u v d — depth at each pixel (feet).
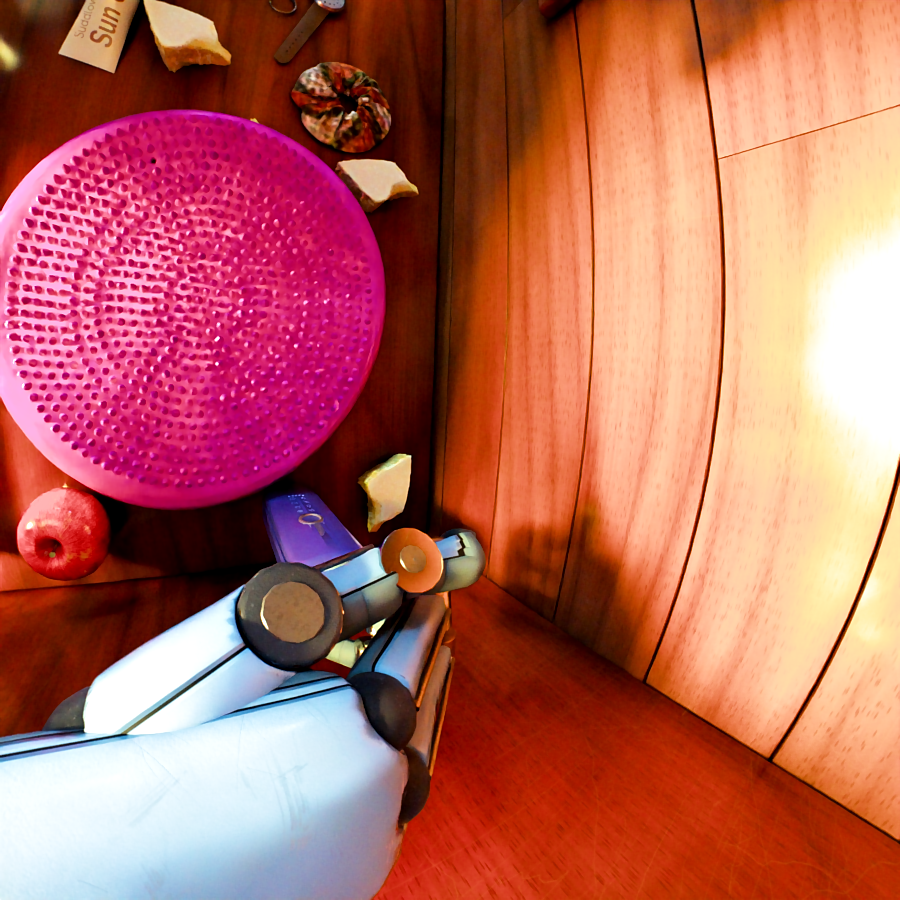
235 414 0.875
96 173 0.565
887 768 0.229
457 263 1.151
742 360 0.462
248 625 0.197
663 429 0.603
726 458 0.498
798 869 0.212
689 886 0.234
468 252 1.094
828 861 0.206
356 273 0.970
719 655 0.482
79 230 0.582
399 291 1.176
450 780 0.436
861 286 0.293
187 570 0.961
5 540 0.660
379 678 0.210
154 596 0.832
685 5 0.377
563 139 0.706
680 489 0.575
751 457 0.459
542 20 0.660
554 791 0.402
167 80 0.661
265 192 0.786
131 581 0.876
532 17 0.684
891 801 0.214
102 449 0.677
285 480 1.089
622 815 0.345
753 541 0.452
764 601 0.426
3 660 0.471
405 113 1.047
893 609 0.264
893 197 0.237
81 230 0.591
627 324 0.652
